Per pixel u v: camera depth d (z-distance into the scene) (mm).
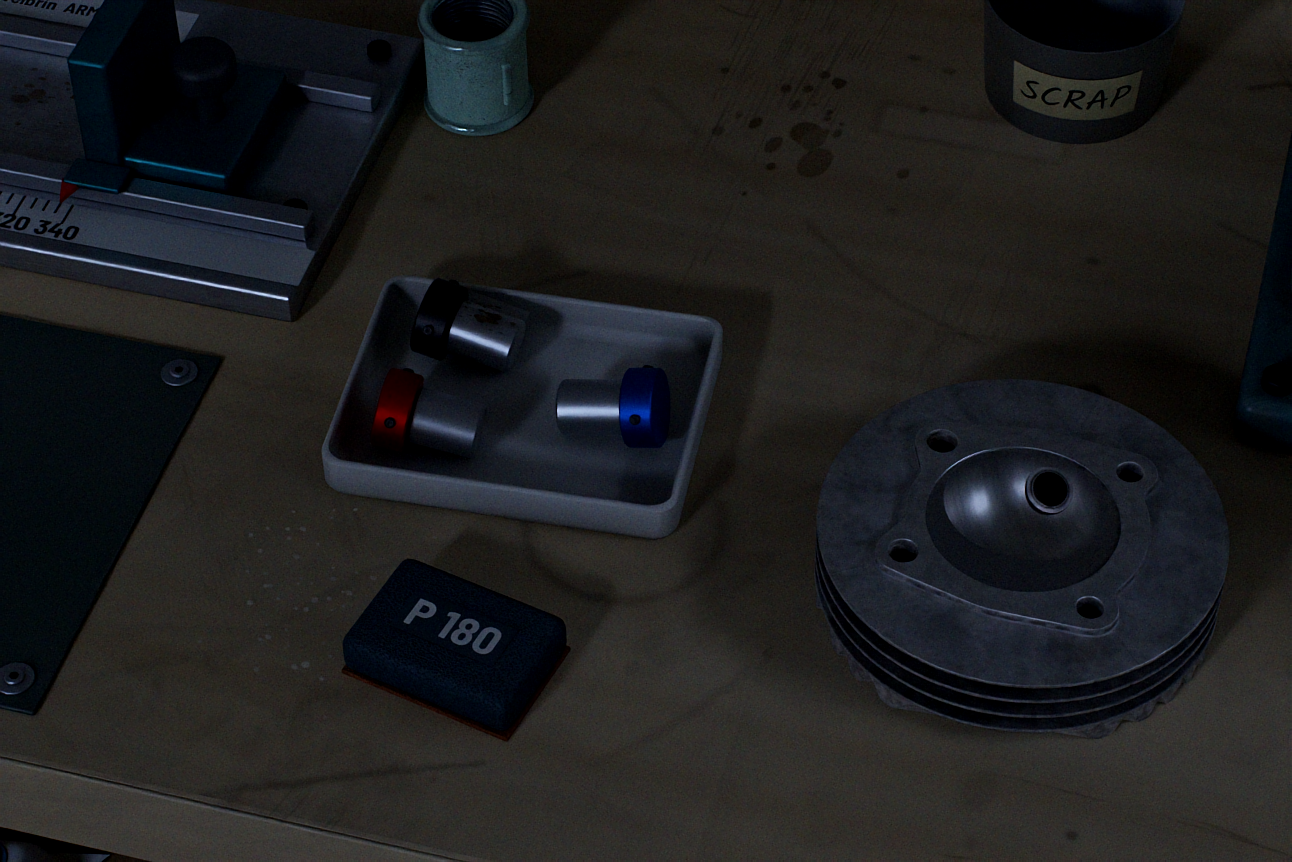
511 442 1112
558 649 1036
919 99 1247
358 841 994
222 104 1192
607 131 1234
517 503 1080
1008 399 1082
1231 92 1248
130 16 1168
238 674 1042
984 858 988
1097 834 994
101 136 1175
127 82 1173
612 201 1205
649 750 1018
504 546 1081
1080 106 1210
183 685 1039
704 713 1029
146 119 1195
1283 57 1263
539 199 1206
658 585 1068
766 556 1077
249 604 1062
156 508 1095
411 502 1092
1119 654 1002
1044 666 999
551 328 1151
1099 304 1164
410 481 1083
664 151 1226
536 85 1254
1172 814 999
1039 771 1012
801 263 1180
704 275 1176
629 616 1058
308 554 1079
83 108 1167
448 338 1124
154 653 1048
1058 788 1007
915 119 1238
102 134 1174
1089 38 1268
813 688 1036
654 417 1090
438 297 1120
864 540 1037
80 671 1043
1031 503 1068
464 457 1107
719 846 991
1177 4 1223
